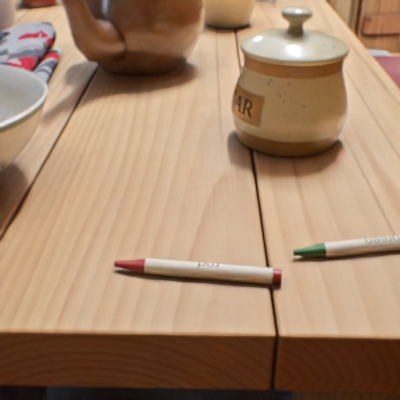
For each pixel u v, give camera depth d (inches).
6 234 13.43
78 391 45.80
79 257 12.62
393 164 16.53
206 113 20.01
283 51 15.58
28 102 16.14
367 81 22.96
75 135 18.39
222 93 21.78
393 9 110.17
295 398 18.67
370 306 11.19
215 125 19.07
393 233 13.42
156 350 10.78
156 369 11.05
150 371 11.08
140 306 11.20
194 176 15.92
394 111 20.13
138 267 11.95
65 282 11.86
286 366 10.90
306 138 16.36
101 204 14.61
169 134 18.44
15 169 16.32
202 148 17.51
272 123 16.20
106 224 13.79
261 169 16.28
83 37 20.19
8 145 13.64
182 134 18.44
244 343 10.63
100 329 10.65
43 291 11.61
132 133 18.52
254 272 11.67
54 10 34.60
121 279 11.94
